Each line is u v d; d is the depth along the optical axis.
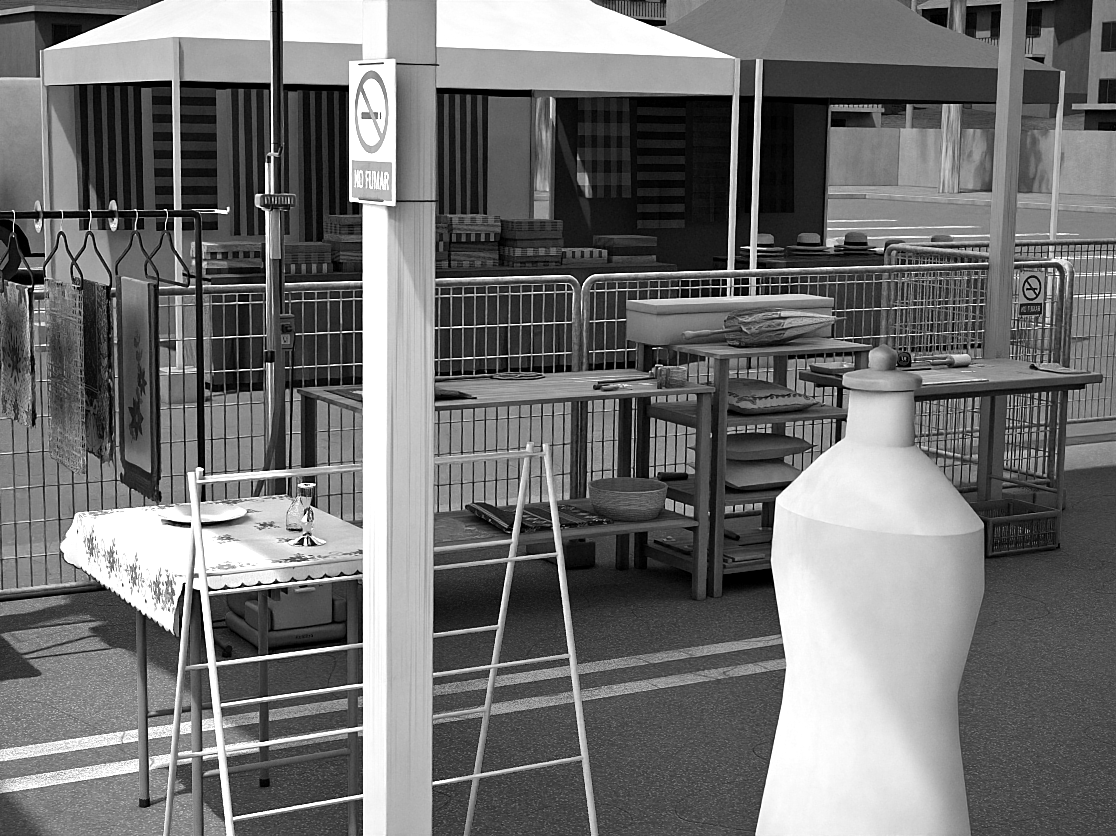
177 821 4.759
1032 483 8.787
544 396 6.665
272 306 6.433
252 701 3.714
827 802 2.258
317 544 4.466
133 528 4.630
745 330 7.153
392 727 2.786
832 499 2.230
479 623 6.703
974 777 5.175
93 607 6.842
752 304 7.420
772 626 6.722
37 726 5.489
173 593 4.180
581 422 7.515
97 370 6.030
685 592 7.198
